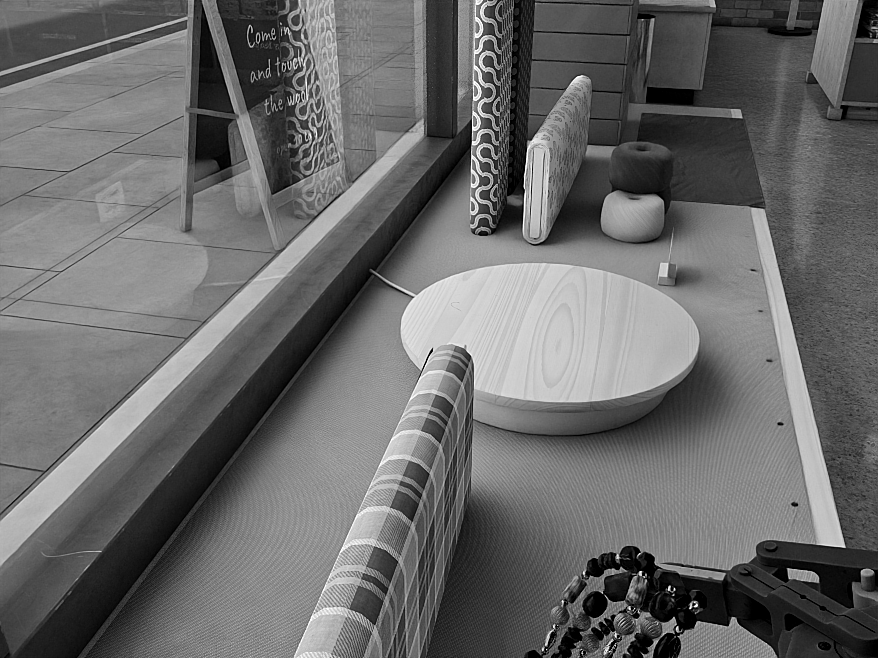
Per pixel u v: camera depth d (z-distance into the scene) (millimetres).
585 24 2034
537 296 1234
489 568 851
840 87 4235
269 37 2803
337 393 1136
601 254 1546
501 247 1576
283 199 2855
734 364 1201
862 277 2655
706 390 1141
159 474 875
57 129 4196
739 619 357
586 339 1121
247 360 1078
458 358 827
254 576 842
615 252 1554
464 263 1512
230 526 906
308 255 1372
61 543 785
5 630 695
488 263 1511
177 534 898
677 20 4445
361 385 1154
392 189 1656
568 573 845
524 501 941
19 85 5060
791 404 1115
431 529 693
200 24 2637
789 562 353
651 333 1135
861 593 336
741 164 2015
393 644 588
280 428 1065
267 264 2754
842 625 303
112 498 841
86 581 755
